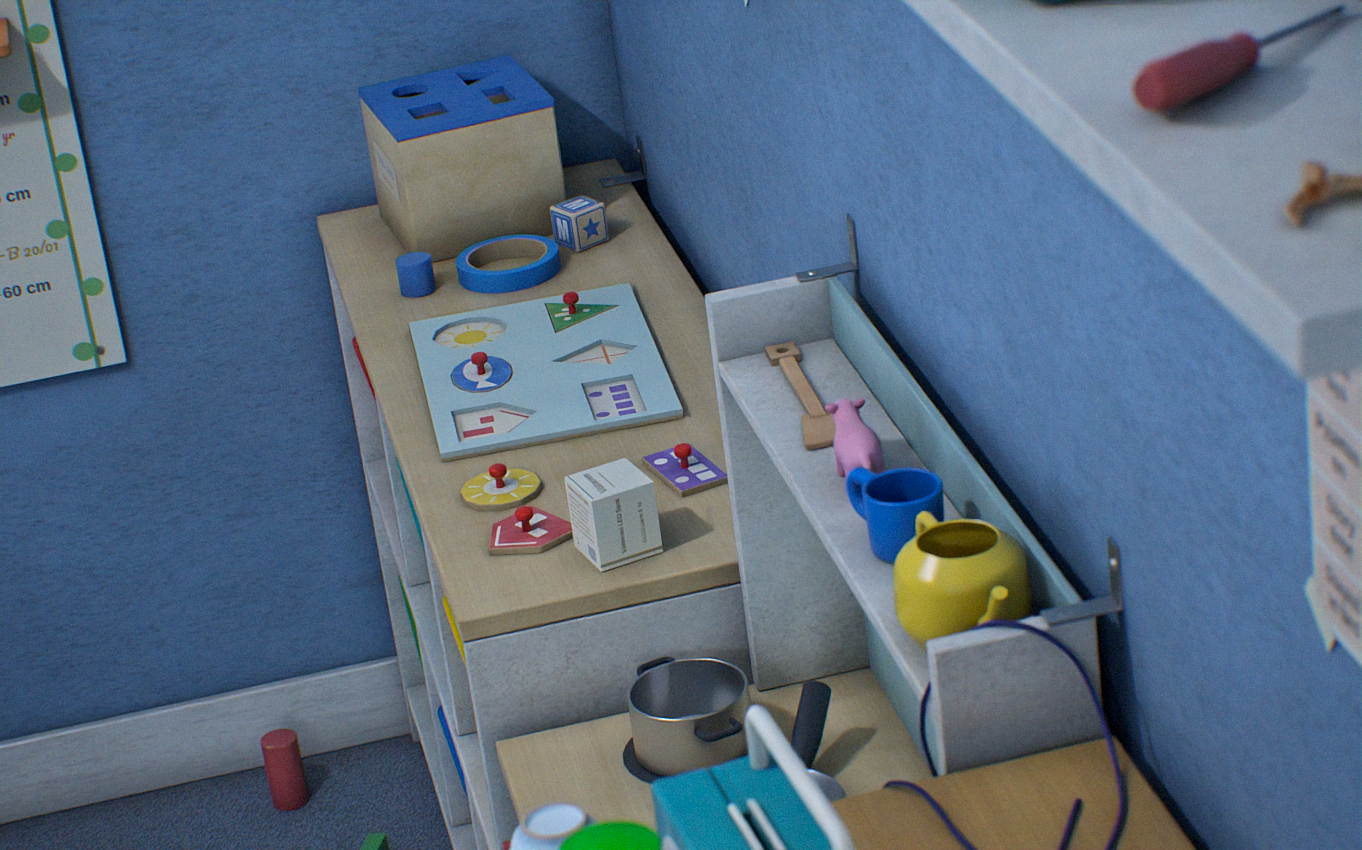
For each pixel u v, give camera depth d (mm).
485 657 2426
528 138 3072
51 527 3338
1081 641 1827
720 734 2314
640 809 2322
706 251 2966
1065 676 1834
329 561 3424
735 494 2383
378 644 3477
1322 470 1451
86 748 3432
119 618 3396
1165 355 1652
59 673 3406
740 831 1596
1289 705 1569
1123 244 1685
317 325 3315
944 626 1870
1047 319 1861
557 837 1697
